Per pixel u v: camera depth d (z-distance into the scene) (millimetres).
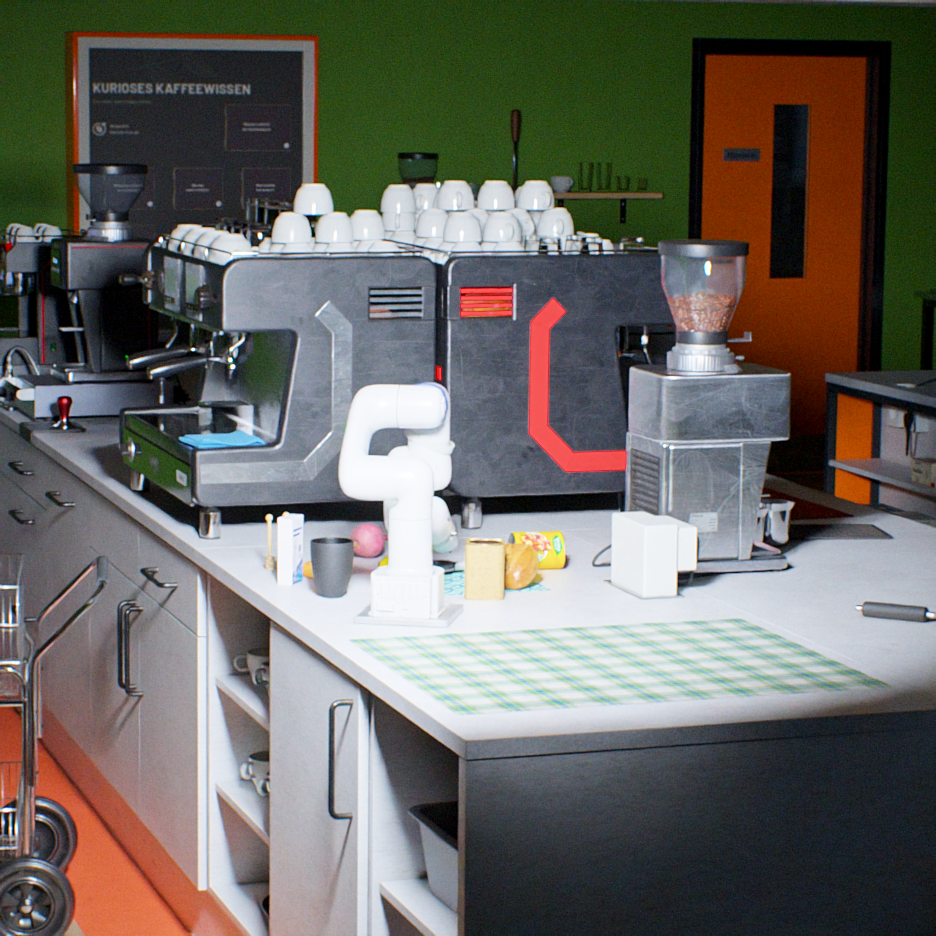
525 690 4517
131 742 6580
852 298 13506
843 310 13499
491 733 4220
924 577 5607
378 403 5209
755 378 5563
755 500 5604
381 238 6200
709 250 5514
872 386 9267
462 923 4220
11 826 6504
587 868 4266
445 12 12550
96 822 7089
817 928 4407
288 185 12233
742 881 4353
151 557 6297
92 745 7050
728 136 13187
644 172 12958
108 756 6855
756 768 4335
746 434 5573
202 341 6366
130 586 6531
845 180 13410
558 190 12683
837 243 13441
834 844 4396
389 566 5104
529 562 5409
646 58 12885
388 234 6631
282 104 12196
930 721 4420
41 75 12014
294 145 12238
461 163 12669
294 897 5187
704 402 5534
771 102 13228
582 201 12880
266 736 5934
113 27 12085
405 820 4768
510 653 4809
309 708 5041
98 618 6919
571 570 5641
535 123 12756
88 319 8008
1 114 11982
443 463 5315
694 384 5522
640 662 4747
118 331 8040
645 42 12873
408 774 4758
